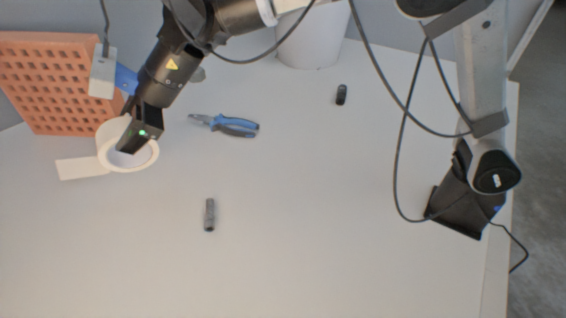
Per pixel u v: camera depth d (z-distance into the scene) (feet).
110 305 1.249
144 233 1.521
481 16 0.930
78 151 2.011
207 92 2.659
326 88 2.747
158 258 1.416
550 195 5.304
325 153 2.030
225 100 2.556
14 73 1.803
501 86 1.068
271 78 2.889
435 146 2.105
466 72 1.070
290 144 2.101
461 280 1.353
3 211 1.616
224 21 1.063
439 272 1.381
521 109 7.554
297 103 2.534
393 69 3.086
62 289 1.297
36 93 1.895
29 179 1.804
